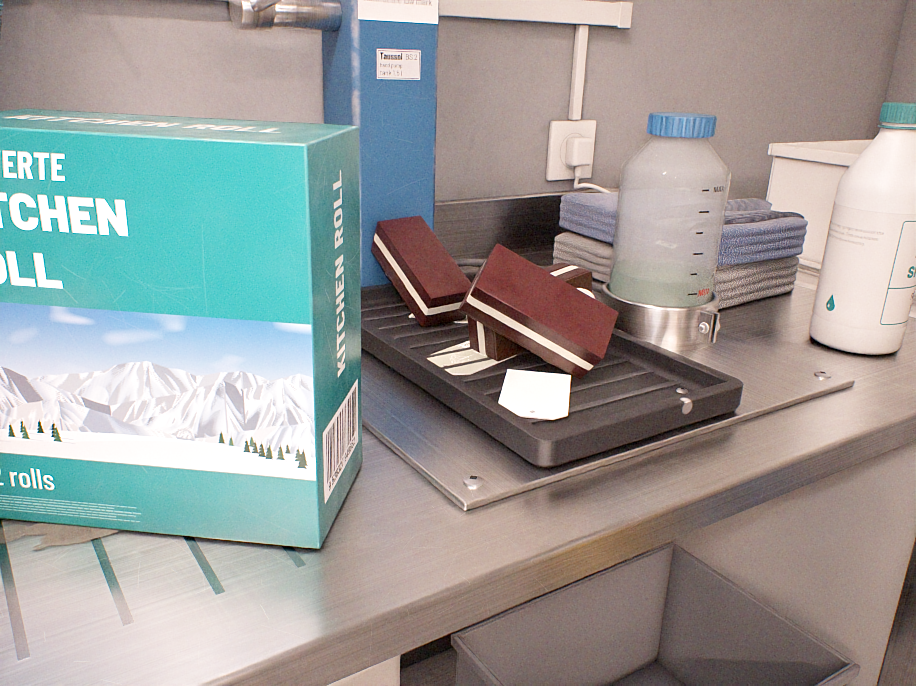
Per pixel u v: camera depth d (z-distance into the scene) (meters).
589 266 1.025
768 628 1.070
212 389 0.425
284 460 0.435
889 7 1.482
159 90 0.841
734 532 1.255
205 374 0.422
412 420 0.603
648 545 0.511
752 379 0.705
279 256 0.395
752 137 1.385
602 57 1.151
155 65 0.832
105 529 0.465
